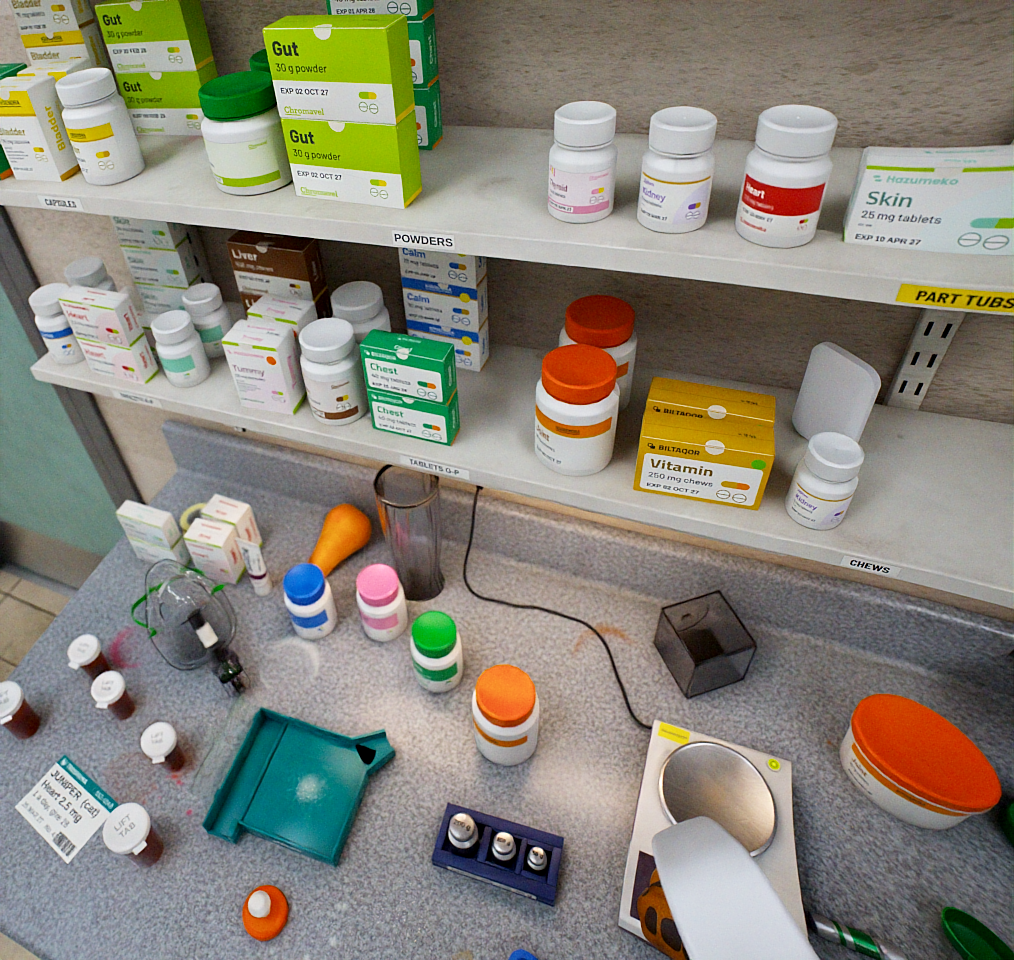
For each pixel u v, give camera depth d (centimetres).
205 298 80.8
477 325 73.0
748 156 44.2
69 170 68.7
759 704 82.6
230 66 73.8
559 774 79.9
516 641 93.0
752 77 55.3
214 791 83.0
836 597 81.9
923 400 65.6
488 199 54.5
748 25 53.2
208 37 68.9
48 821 82.3
